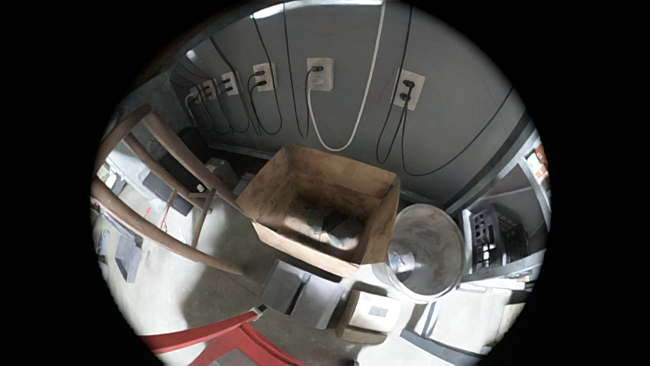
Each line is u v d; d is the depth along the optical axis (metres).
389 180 0.382
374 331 0.313
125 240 0.480
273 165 0.416
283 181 0.508
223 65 0.337
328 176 0.474
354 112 0.432
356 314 0.324
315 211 0.609
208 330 0.147
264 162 0.838
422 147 0.427
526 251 0.195
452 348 0.126
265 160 0.847
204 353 0.162
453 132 0.314
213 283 0.468
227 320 0.222
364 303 0.343
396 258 0.519
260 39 0.217
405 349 0.310
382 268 0.371
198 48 0.223
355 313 0.326
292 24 0.182
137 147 0.181
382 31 0.155
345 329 0.306
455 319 0.335
